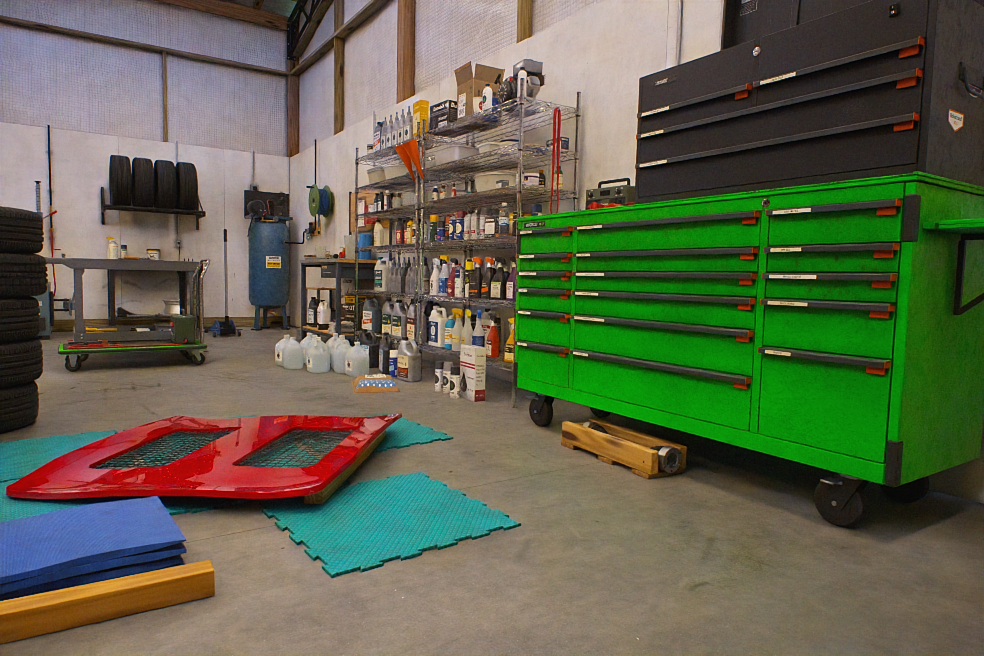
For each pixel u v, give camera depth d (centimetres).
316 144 791.4
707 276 224.7
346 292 660.3
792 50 206.8
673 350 241.8
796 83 206.0
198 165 824.0
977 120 192.0
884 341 179.0
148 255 785.4
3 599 136.9
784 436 204.8
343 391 408.5
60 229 747.4
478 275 407.9
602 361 274.2
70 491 200.4
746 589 156.2
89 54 760.4
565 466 255.5
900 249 175.7
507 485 230.5
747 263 214.5
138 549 151.4
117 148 773.0
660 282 246.3
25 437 281.3
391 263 564.8
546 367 306.7
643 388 254.9
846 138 193.2
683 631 136.8
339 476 221.8
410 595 149.7
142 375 453.3
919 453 184.8
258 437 260.2
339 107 743.9
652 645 131.3
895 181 175.2
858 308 181.9
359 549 171.8
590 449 270.7
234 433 269.3
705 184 236.2
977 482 219.8
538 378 312.2
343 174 716.6
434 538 180.1
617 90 358.6
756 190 218.8
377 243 539.2
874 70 186.0
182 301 601.4
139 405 352.8
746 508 212.4
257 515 196.9
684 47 319.3
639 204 253.6
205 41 828.7
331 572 158.2
